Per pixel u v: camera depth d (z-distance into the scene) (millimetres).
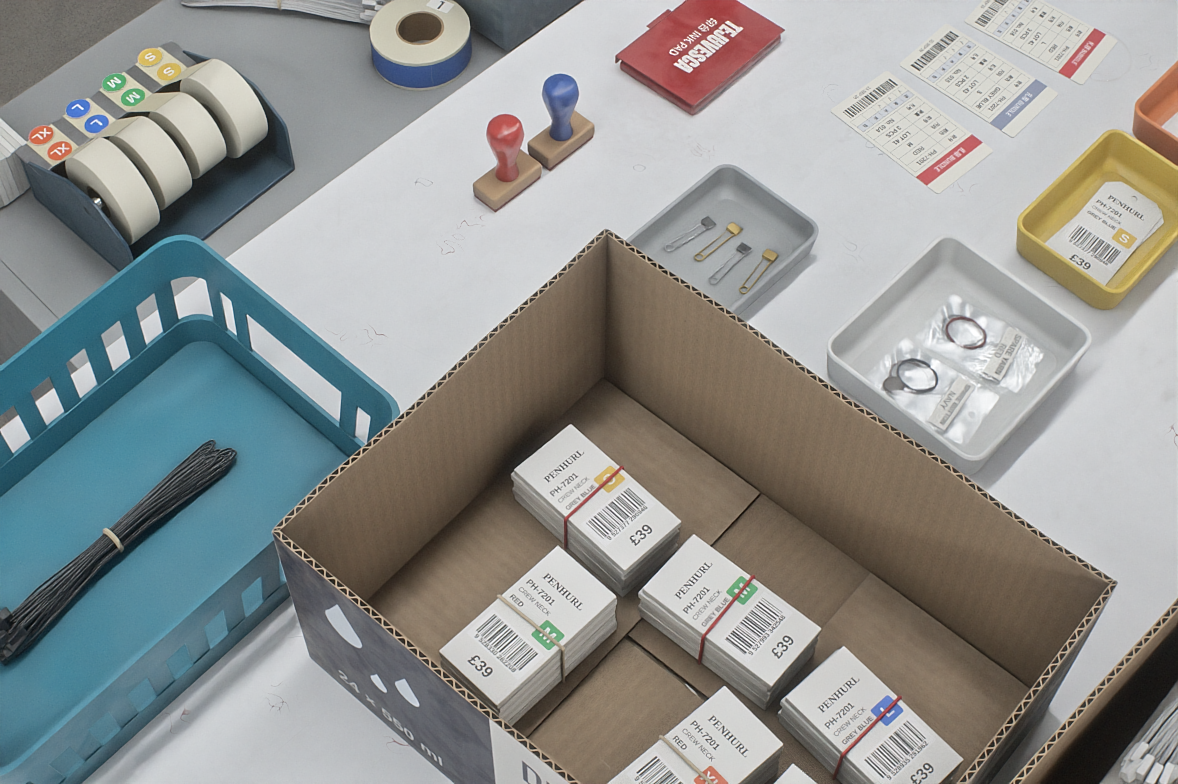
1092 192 1116
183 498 983
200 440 1013
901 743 860
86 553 954
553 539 969
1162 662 917
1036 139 1149
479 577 955
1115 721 898
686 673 925
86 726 848
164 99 1243
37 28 2513
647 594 915
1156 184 1113
